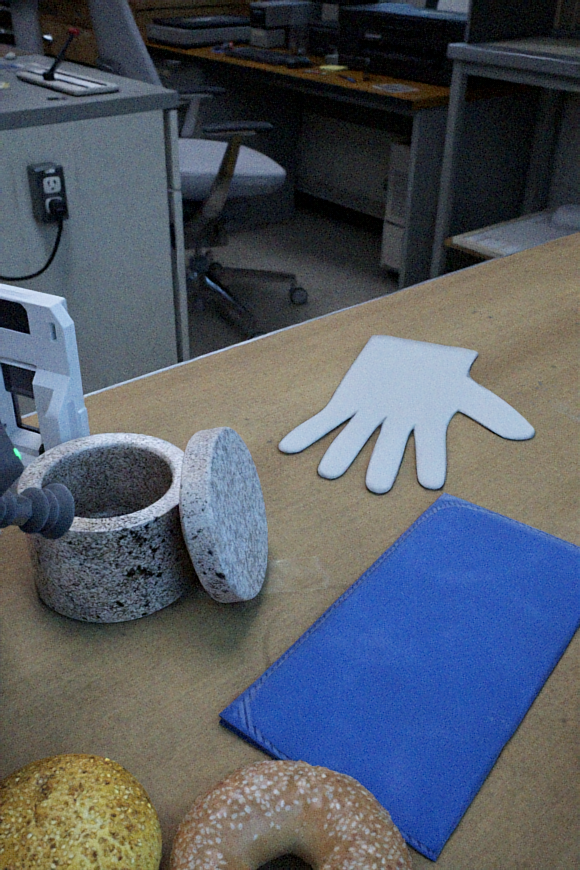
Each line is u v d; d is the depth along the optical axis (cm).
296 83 286.9
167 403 62.5
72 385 47.4
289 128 372.1
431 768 35.6
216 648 41.6
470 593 44.9
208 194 248.7
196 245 270.9
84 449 46.0
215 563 39.3
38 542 41.4
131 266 184.2
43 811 29.8
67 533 39.9
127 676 40.0
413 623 42.9
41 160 161.2
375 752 36.3
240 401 62.9
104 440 46.5
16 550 47.8
